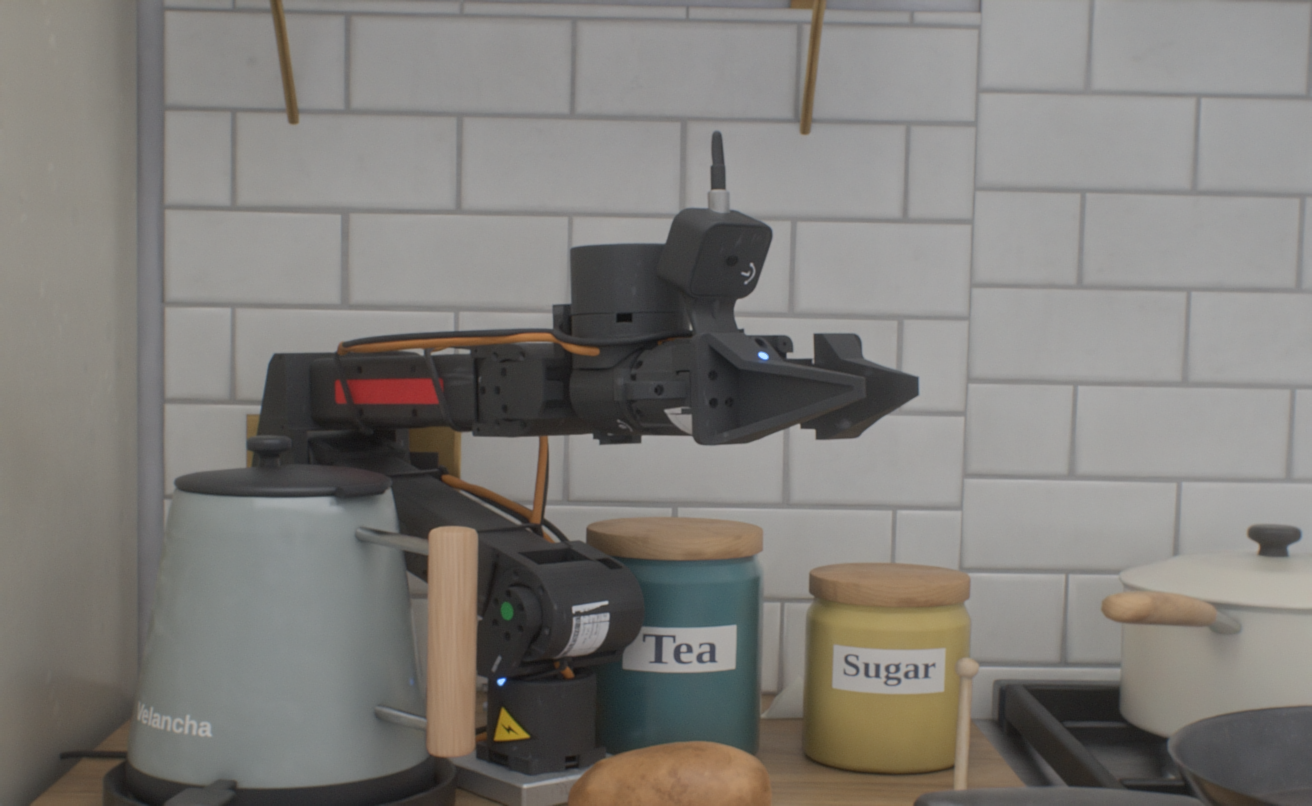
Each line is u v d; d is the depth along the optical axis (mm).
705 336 903
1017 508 1354
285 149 1318
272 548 974
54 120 1116
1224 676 1120
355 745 983
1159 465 1353
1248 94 1333
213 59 1311
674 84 1320
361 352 1137
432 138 1320
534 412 1028
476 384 1134
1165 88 1329
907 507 1354
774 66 1321
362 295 1328
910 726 1136
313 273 1327
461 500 1173
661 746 968
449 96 1317
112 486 1261
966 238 1336
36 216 1086
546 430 1056
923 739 1139
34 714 1103
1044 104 1328
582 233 1328
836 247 1334
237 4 1308
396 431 1266
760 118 1326
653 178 1326
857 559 1354
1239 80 1330
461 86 1317
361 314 1330
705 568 1131
